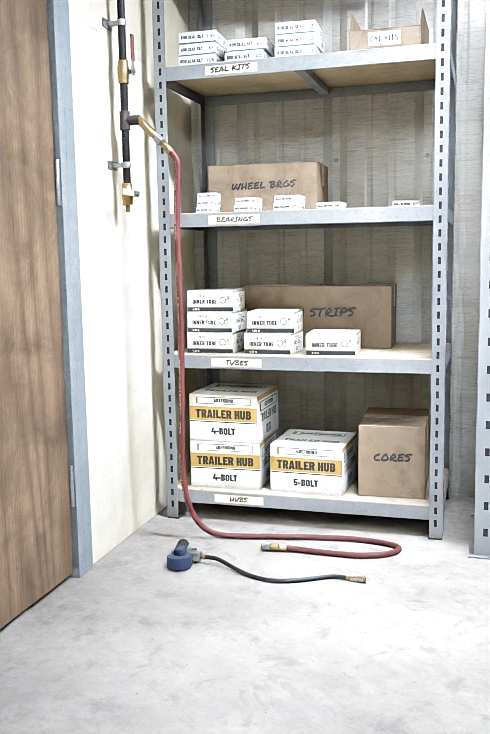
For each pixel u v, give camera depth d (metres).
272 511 2.679
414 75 2.573
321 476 2.508
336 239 2.826
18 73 1.845
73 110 2.082
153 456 2.637
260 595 2.021
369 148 2.736
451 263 2.702
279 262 2.876
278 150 2.824
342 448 2.476
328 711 1.504
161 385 2.688
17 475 1.878
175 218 2.258
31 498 1.939
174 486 2.608
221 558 2.209
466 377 2.741
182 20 2.795
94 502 2.244
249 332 2.513
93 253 2.205
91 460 2.221
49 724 1.478
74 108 2.087
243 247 2.914
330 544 2.367
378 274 2.779
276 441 2.579
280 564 2.221
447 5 2.185
